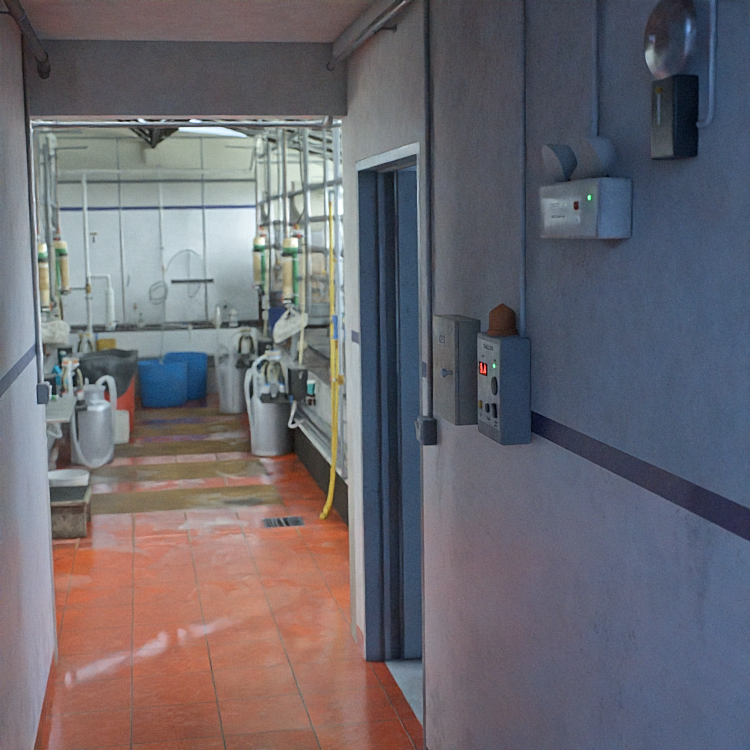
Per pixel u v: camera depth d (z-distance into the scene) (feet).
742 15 5.661
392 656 16.563
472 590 10.877
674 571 6.651
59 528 23.394
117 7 13.327
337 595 19.506
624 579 7.363
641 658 7.147
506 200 9.425
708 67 5.935
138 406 41.187
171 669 16.293
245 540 23.077
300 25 14.735
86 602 19.319
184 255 46.267
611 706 7.648
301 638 17.467
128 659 16.698
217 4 13.270
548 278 8.528
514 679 9.704
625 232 7.013
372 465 16.189
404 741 13.880
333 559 21.648
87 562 21.682
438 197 11.547
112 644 17.319
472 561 10.839
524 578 9.344
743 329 5.781
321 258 35.858
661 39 6.107
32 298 15.204
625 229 7.011
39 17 13.834
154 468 30.295
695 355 6.299
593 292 7.689
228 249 46.569
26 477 13.564
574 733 8.348
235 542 22.939
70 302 45.634
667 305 6.612
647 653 7.057
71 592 19.871
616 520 7.456
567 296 8.162
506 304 9.533
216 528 24.054
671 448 6.632
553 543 8.640
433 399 11.081
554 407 8.509
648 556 6.994
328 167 44.263
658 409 6.782
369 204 15.768
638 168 6.920
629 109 7.011
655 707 6.970
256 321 45.828
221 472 29.663
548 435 8.659
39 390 15.247
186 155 45.842
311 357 33.063
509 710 9.873
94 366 34.680
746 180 5.693
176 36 15.389
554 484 8.572
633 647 7.262
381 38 13.877
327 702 15.072
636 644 7.215
